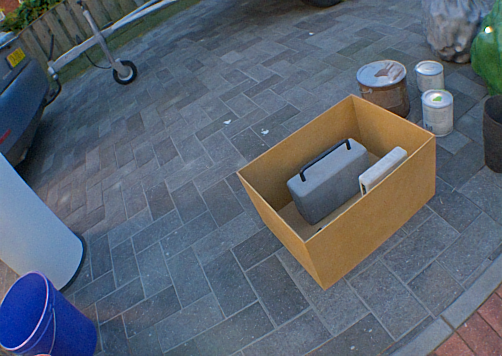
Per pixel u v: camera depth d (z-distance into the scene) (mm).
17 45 2265
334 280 823
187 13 3792
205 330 866
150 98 2168
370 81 1103
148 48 3223
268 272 932
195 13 3611
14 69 2009
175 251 1117
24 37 3393
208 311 906
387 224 820
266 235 1028
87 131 2238
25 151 1955
